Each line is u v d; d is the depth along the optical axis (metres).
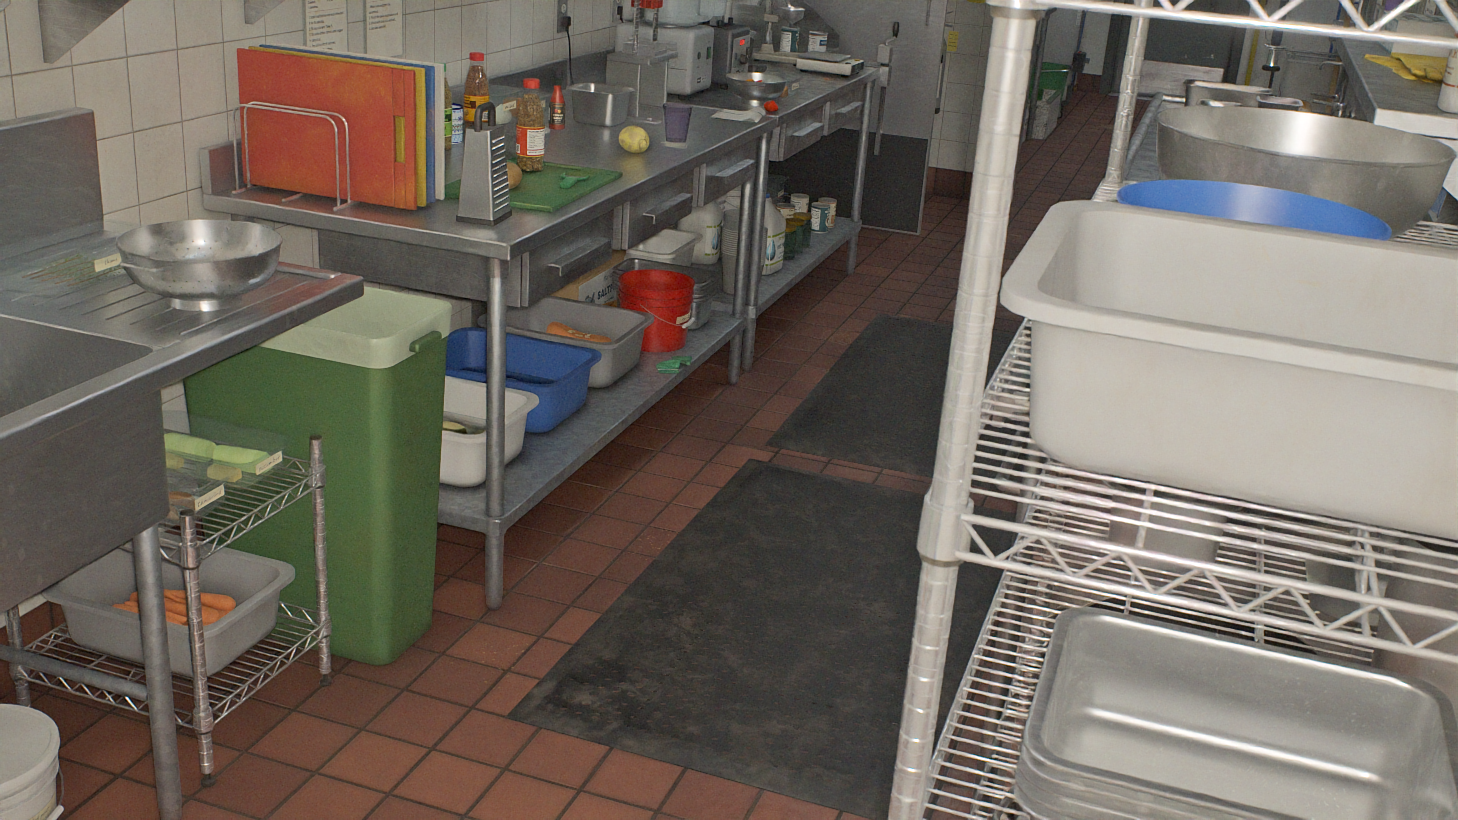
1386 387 0.929
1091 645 1.287
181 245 2.619
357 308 3.119
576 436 3.762
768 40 5.794
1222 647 1.252
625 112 4.297
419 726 2.922
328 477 2.964
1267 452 0.975
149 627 2.425
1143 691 1.286
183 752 2.785
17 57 2.647
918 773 1.041
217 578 2.957
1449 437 0.930
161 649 2.448
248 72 3.167
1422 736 1.192
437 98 3.171
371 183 3.157
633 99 4.367
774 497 4.049
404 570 3.089
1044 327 1.001
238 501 3.070
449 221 3.121
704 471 4.205
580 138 4.065
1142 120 4.990
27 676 2.749
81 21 2.650
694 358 4.393
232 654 2.777
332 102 3.122
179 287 2.413
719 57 5.002
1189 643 1.260
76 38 2.666
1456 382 0.893
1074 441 1.019
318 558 2.922
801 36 6.247
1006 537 3.918
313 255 3.658
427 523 3.144
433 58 4.033
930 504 0.967
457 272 3.200
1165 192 1.552
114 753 2.767
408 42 3.896
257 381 2.933
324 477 2.861
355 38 3.658
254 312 2.468
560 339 4.028
